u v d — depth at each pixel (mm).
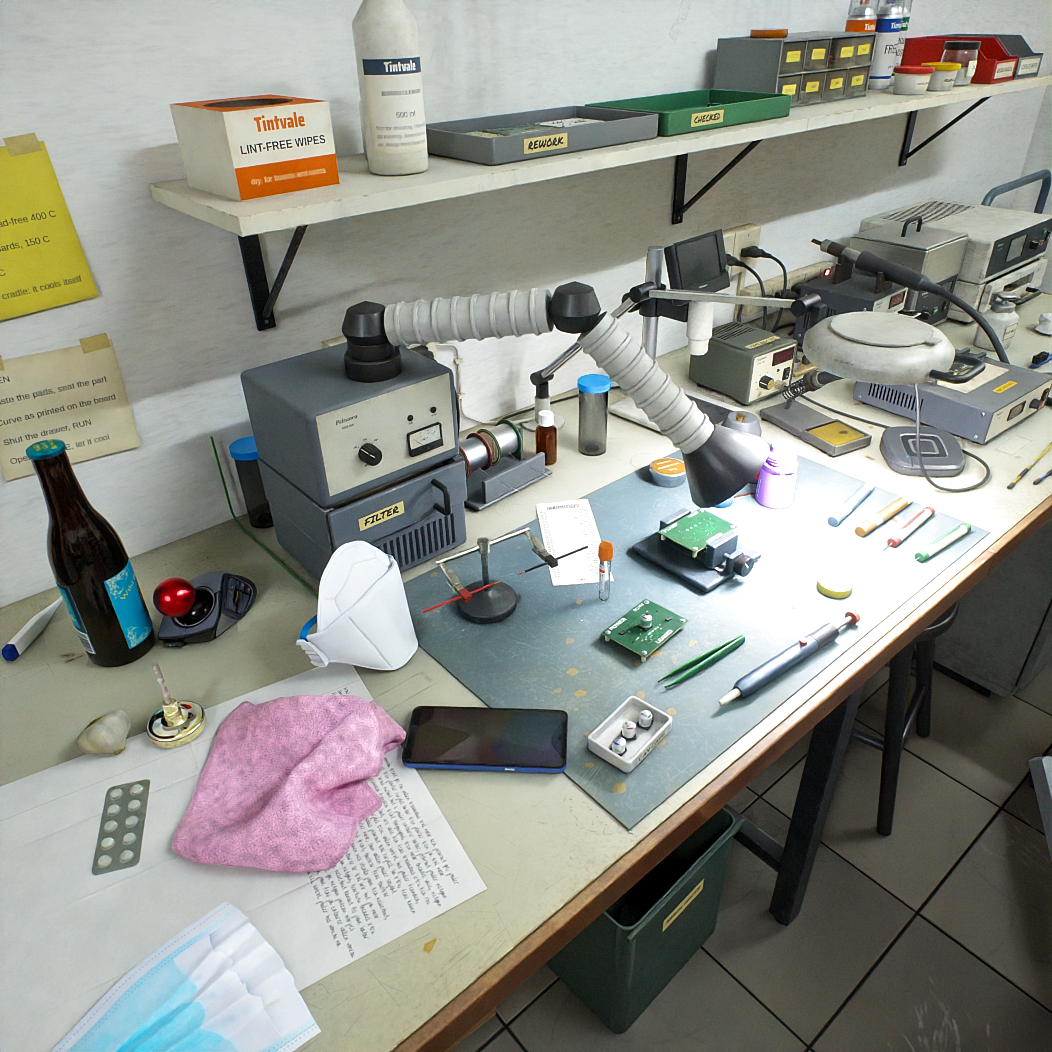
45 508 973
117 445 994
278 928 634
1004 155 2271
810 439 1279
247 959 608
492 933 628
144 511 1056
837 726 1151
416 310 860
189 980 592
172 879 671
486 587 868
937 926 1431
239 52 910
